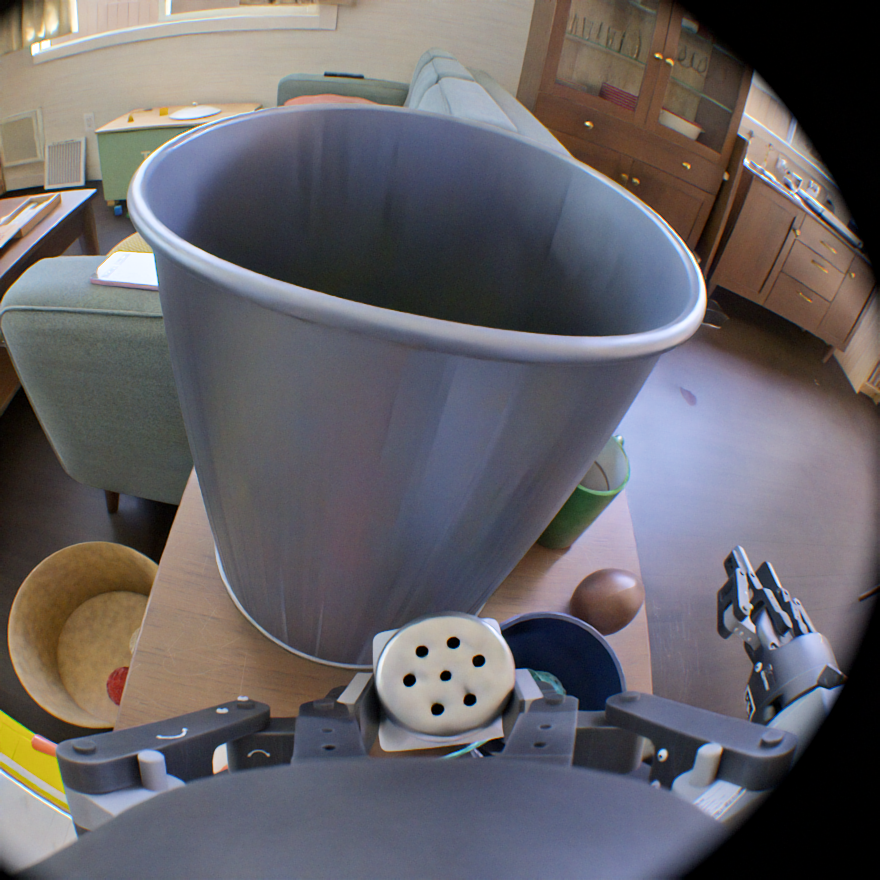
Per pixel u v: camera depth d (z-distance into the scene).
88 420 0.703
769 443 1.393
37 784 0.446
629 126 1.422
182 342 0.179
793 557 1.070
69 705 0.694
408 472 0.166
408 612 0.266
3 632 0.807
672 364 1.594
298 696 0.343
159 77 1.813
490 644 0.129
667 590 1.006
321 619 0.289
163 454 0.740
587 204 0.255
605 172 1.620
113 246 1.757
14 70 1.637
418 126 0.283
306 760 0.064
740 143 1.252
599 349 0.118
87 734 0.716
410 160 0.304
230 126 0.234
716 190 1.496
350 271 0.375
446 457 0.159
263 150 0.265
